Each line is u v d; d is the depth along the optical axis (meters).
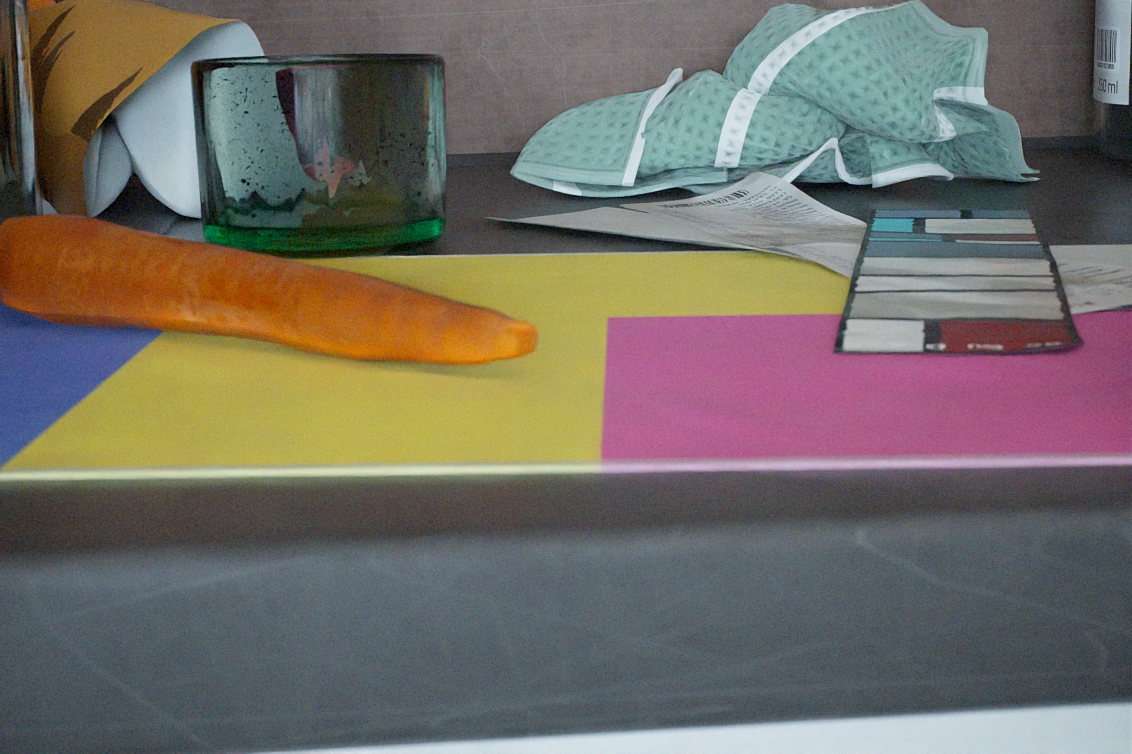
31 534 0.364
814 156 0.801
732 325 0.543
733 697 0.367
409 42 0.952
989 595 0.369
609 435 0.424
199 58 0.769
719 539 0.362
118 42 0.731
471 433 0.428
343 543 0.357
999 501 0.374
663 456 0.406
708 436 0.422
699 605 0.363
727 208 0.784
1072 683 0.374
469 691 0.361
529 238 0.719
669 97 0.834
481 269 0.645
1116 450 0.404
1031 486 0.383
